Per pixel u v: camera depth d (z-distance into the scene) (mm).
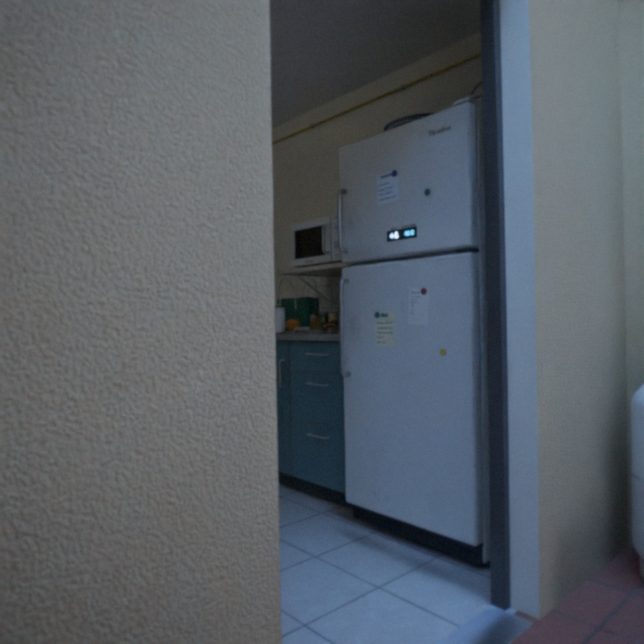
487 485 2032
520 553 1745
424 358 2142
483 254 2027
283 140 3925
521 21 1711
